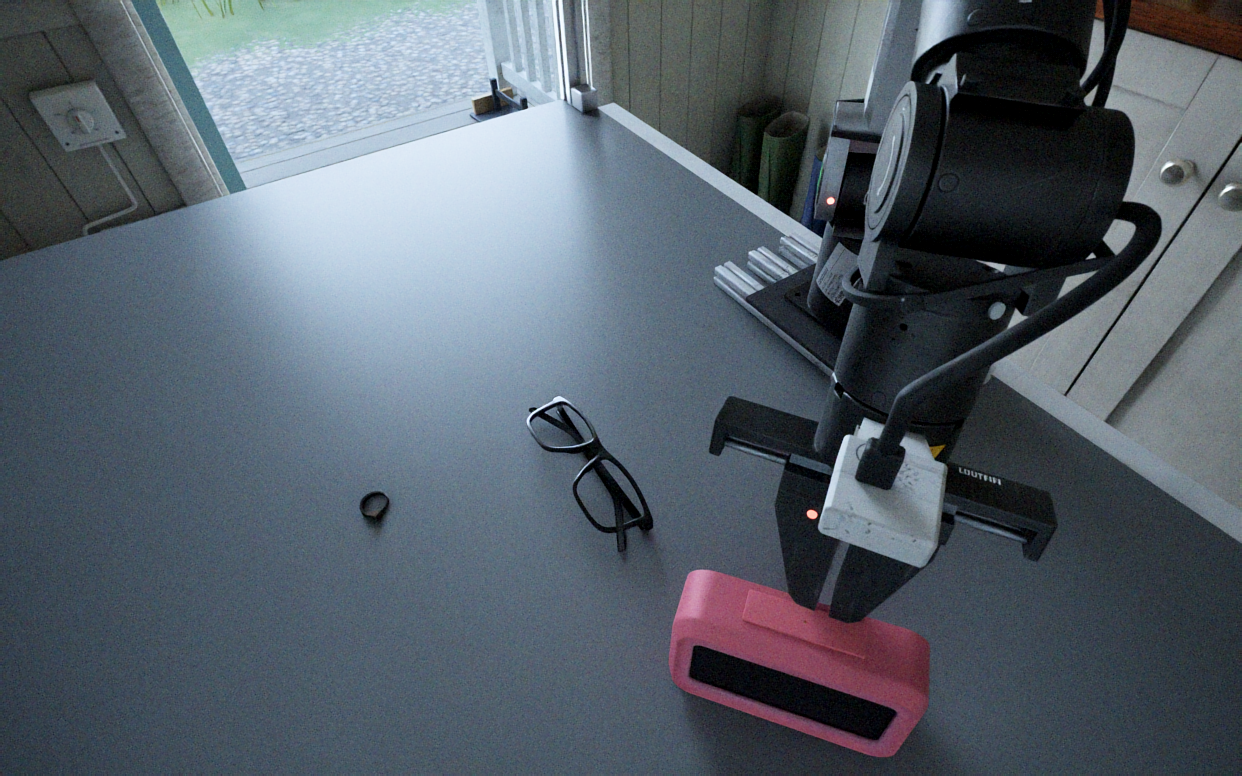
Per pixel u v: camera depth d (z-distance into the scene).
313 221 0.747
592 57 1.489
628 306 0.640
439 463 0.511
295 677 0.401
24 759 0.371
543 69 2.297
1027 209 0.216
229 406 0.554
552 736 0.377
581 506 0.458
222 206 0.770
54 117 0.996
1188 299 0.877
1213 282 0.846
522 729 0.380
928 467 0.229
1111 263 0.185
